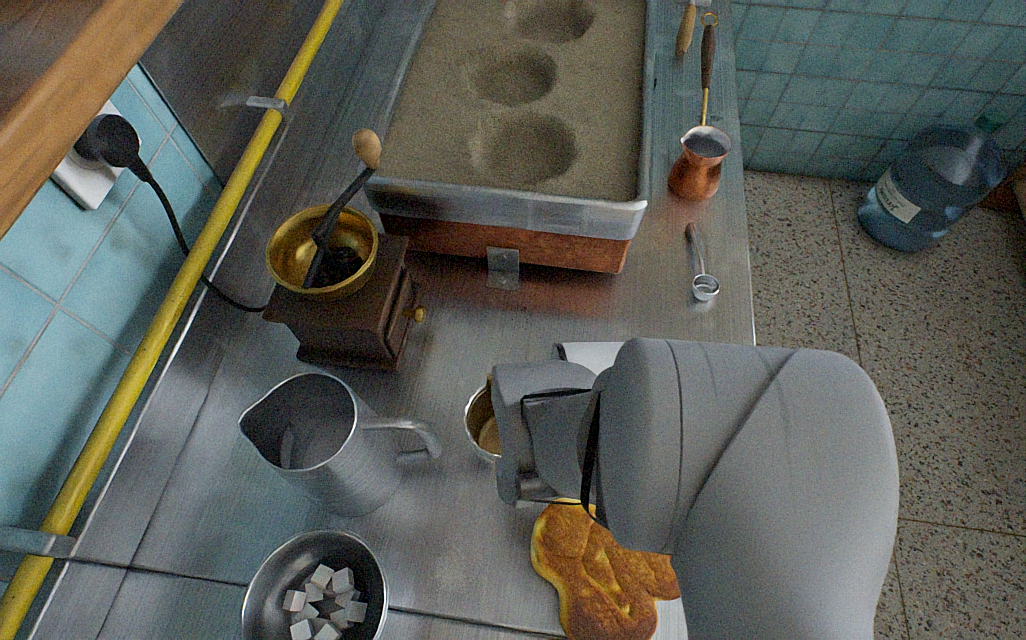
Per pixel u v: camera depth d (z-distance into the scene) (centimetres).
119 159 43.7
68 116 19.7
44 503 45.5
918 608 131.5
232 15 60.6
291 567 51.2
